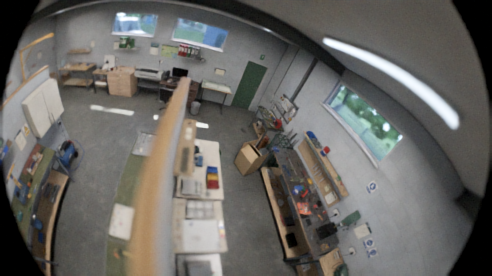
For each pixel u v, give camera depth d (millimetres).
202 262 1180
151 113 3645
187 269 1047
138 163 1675
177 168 1412
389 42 432
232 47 4105
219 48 4131
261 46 4234
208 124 4320
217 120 4655
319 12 723
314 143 2699
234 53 4263
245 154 3214
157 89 4485
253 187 3228
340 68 2281
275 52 4453
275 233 2494
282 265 1961
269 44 4218
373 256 1082
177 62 4036
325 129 2701
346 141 2201
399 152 1262
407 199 977
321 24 950
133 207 1233
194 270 980
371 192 1563
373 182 1576
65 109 1986
